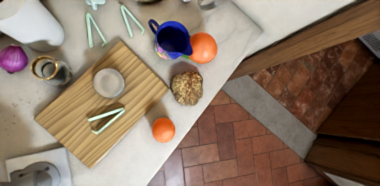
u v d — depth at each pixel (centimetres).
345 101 190.4
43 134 60.9
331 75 196.8
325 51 197.9
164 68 70.8
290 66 187.4
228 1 78.4
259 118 175.8
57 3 65.1
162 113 69.2
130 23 69.6
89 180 62.5
